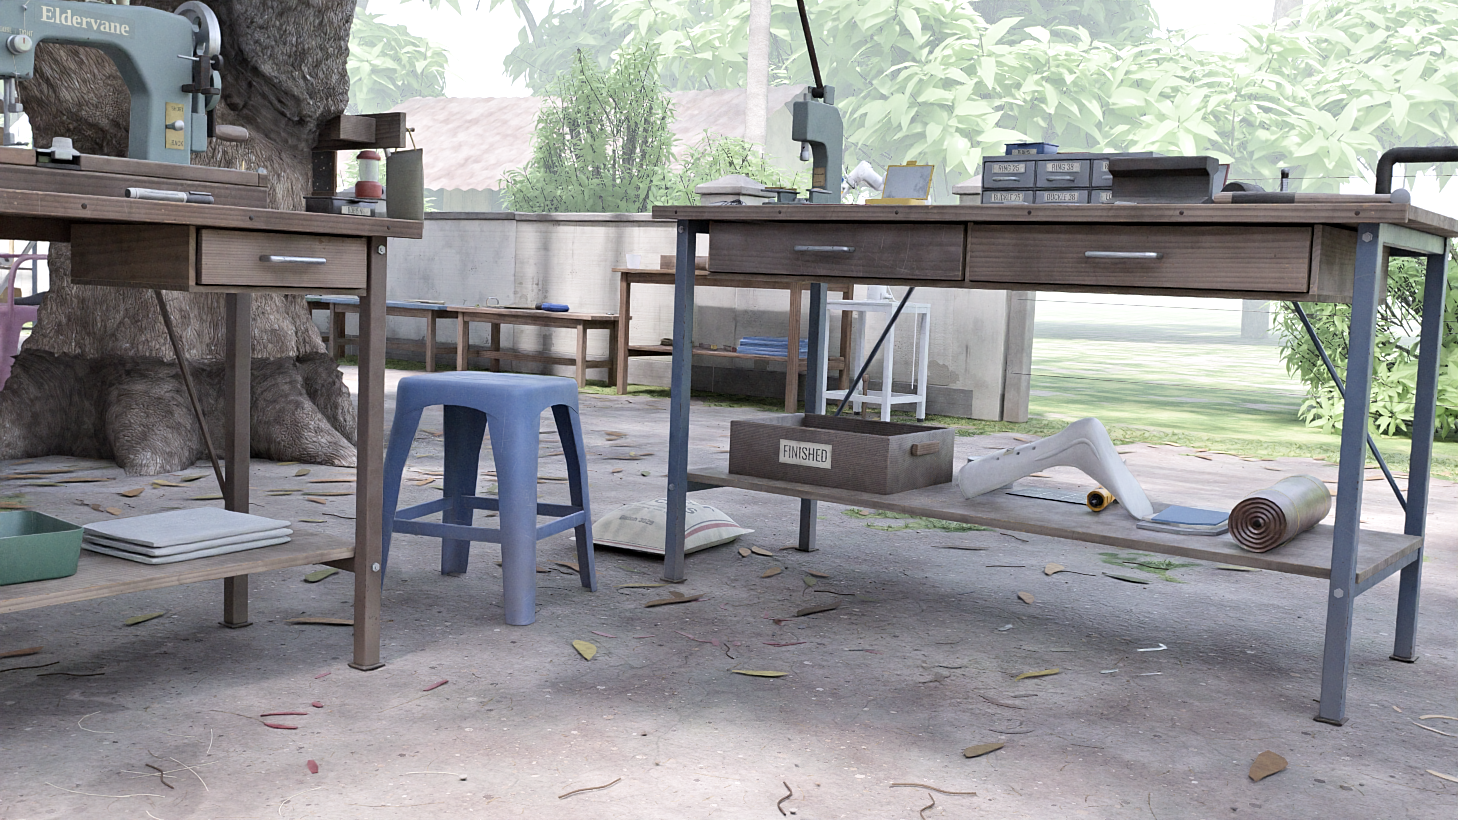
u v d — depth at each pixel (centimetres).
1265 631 280.1
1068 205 238.9
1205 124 2079.2
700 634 259.1
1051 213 240.9
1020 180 293.6
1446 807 184.5
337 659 233.0
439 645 244.3
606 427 611.9
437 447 518.9
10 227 214.1
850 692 225.9
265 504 380.4
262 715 201.8
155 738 190.9
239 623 251.2
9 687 210.6
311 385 497.6
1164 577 330.5
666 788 180.0
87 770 177.9
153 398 441.8
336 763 184.2
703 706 215.3
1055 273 243.8
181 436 442.3
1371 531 260.8
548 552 330.0
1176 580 327.6
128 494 383.9
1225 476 528.9
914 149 2020.3
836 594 297.7
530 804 172.7
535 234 914.8
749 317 809.7
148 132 210.8
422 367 934.4
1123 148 2105.6
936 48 2054.6
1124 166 248.6
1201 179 242.6
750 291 808.4
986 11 2557.4
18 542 190.7
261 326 470.9
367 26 2574.7
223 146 466.2
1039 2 2499.8
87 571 201.7
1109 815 176.8
